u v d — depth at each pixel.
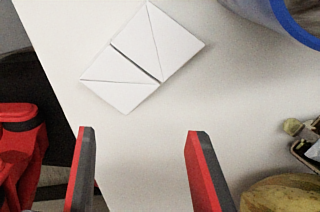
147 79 0.195
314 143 0.175
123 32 0.187
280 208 0.172
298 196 0.169
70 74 0.240
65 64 0.237
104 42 0.218
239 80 0.197
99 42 0.219
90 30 0.218
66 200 0.115
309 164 0.170
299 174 0.183
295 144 0.184
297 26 0.099
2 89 0.964
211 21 0.188
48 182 1.315
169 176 0.250
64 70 0.240
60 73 0.243
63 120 0.934
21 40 0.547
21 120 0.790
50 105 0.925
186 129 0.226
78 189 0.118
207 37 0.192
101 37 0.217
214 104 0.210
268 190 0.185
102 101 0.241
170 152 0.240
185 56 0.180
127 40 0.188
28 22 0.232
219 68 0.198
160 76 0.191
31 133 0.769
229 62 0.195
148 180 0.260
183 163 0.240
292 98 0.191
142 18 0.179
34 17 0.228
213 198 0.103
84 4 0.211
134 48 0.189
